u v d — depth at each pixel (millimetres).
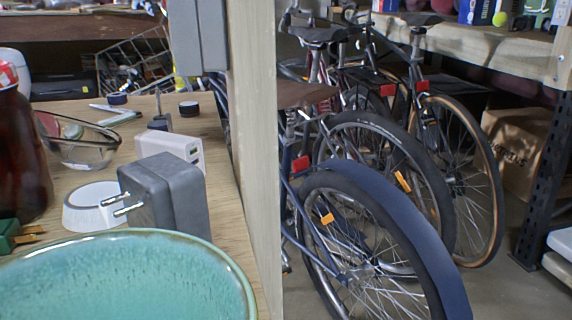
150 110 638
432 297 821
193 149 394
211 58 337
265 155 370
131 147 495
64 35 2184
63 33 2179
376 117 1238
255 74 336
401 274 1425
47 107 652
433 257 808
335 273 1067
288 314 1355
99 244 197
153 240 199
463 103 2523
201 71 337
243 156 365
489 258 1322
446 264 813
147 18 2261
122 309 208
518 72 1457
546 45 1329
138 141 403
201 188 267
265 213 397
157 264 200
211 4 320
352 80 3793
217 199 376
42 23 2133
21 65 538
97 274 199
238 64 329
